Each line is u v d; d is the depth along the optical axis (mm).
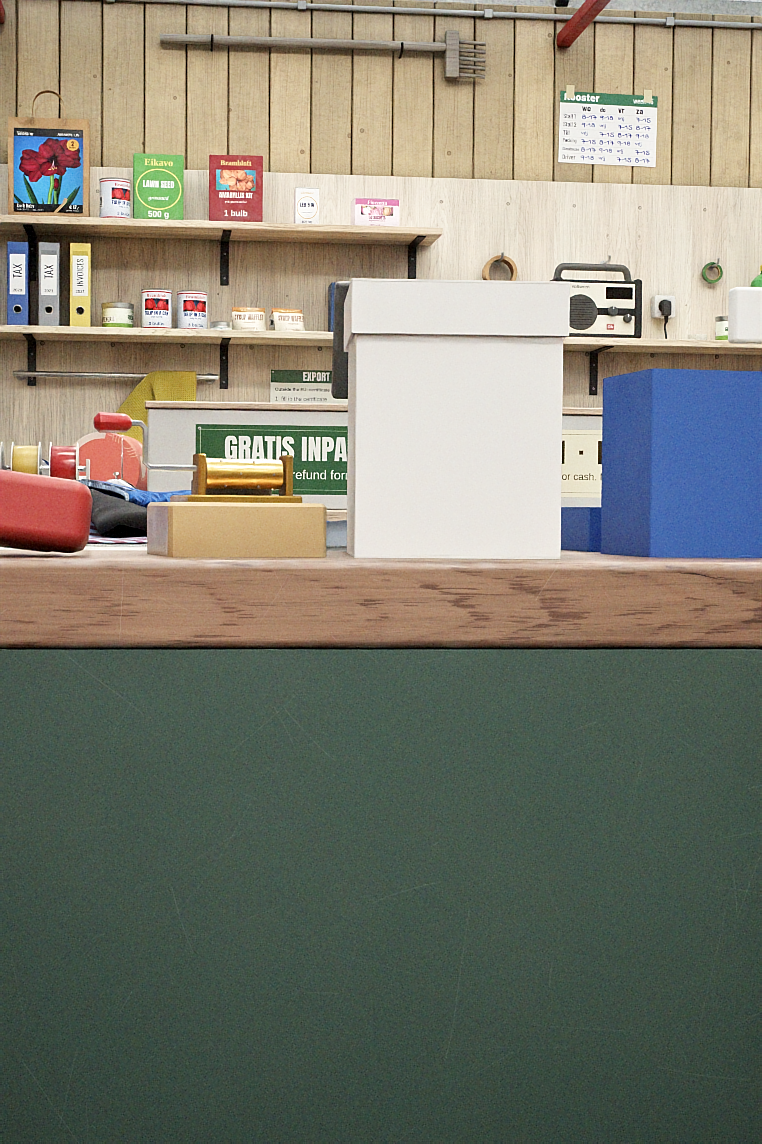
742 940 720
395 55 5243
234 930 694
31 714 682
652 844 714
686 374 777
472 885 705
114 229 4997
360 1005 702
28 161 4946
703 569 712
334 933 699
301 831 696
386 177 5231
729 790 717
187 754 690
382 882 701
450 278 5265
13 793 682
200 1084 695
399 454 730
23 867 684
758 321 3386
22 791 682
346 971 701
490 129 5286
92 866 687
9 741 681
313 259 5214
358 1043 702
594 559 734
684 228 5346
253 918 695
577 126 5315
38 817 684
